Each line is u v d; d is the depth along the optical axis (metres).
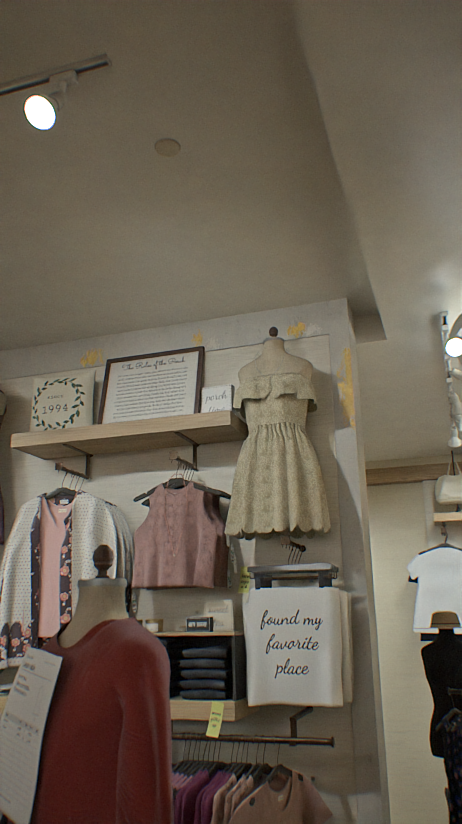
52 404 3.614
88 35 1.894
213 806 2.486
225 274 3.197
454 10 1.656
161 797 1.120
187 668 3.129
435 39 1.738
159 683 1.199
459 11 1.659
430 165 2.217
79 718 1.203
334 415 3.298
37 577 3.221
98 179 2.505
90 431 3.343
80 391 3.610
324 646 2.743
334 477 3.220
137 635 1.276
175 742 3.117
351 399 3.292
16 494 3.743
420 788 5.560
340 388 3.326
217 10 1.823
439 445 5.744
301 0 1.623
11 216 2.722
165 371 3.614
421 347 3.687
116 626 1.301
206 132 2.274
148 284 3.280
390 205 2.427
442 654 4.213
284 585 3.156
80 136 2.284
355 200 2.395
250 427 3.173
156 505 3.163
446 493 5.787
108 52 1.951
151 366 3.658
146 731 1.180
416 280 2.963
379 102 1.945
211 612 3.041
